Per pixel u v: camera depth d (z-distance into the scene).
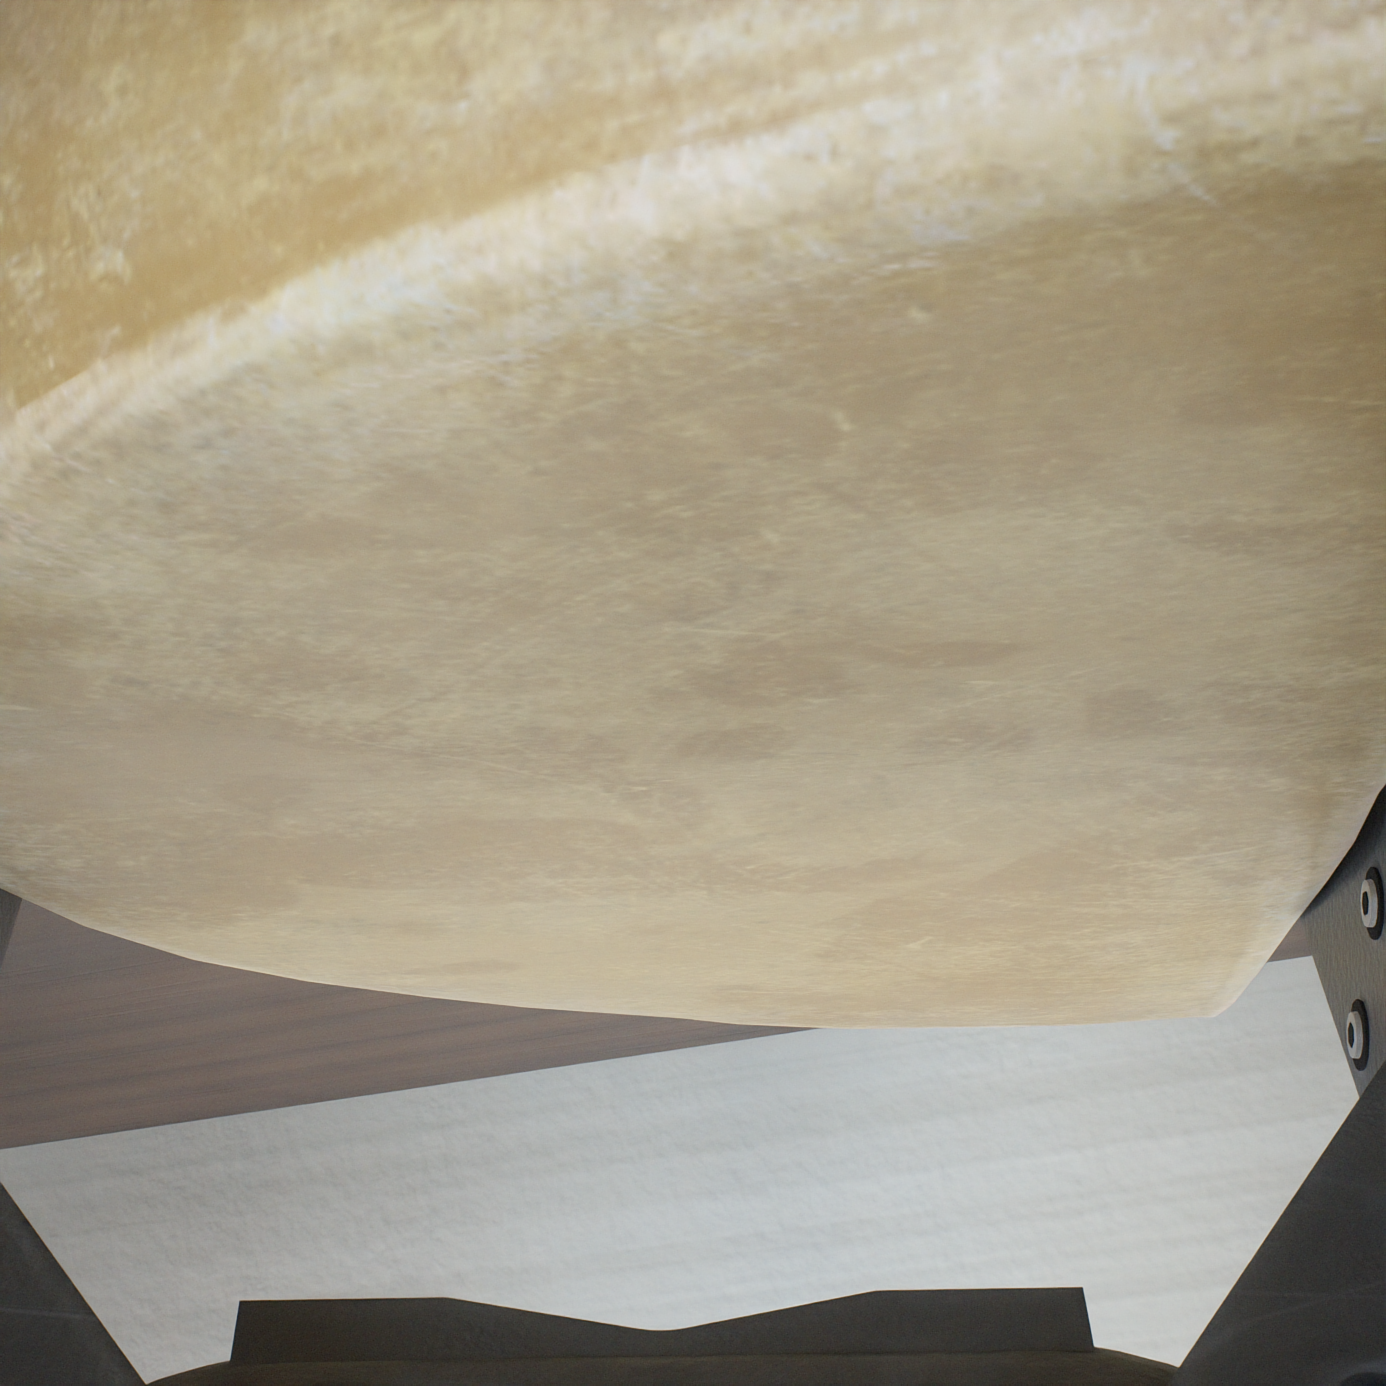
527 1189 0.369
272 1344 0.113
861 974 0.180
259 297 0.091
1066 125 0.079
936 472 0.099
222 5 0.092
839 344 0.088
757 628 0.114
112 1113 0.360
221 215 0.091
